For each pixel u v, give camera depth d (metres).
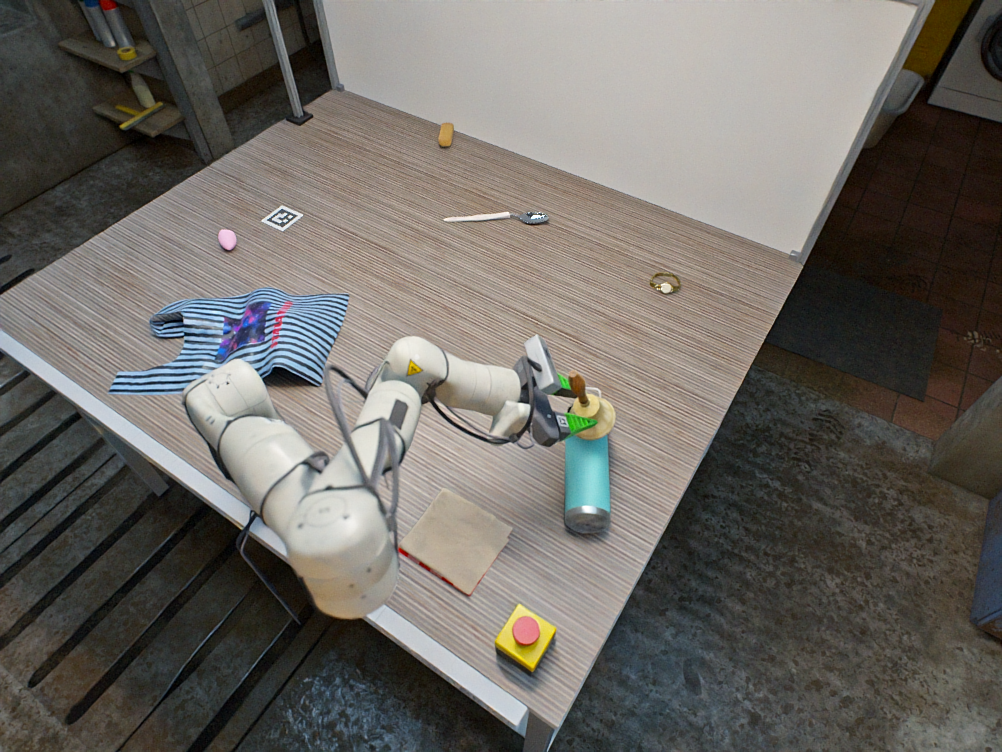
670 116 1.472
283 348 1.262
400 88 1.888
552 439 0.952
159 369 1.307
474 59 1.671
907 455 2.212
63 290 1.468
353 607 0.586
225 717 1.719
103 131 3.259
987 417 1.902
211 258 1.534
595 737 1.682
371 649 1.819
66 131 3.108
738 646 1.823
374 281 1.484
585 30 1.447
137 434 1.227
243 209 1.651
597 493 1.061
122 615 1.880
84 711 1.729
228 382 0.885
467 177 1.736
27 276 2.789
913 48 3.600
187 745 1.672
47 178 3.124
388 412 0.738
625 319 1.408
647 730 1.692
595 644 0.984
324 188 1.706
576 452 1.113
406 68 1.823
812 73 1.247
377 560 0.584
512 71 1.630
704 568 1.964
